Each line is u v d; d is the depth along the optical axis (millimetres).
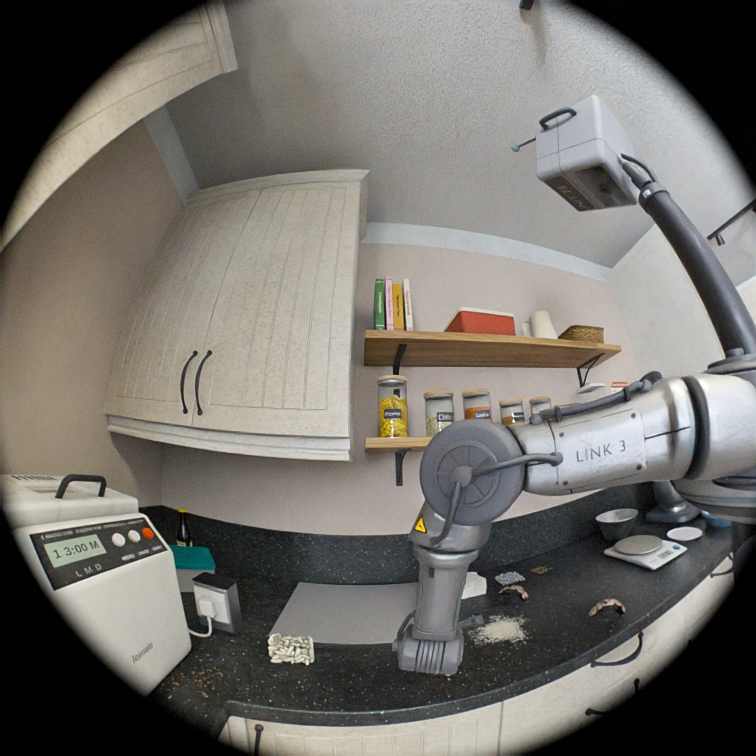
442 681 252
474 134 808
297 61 486
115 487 526
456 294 1212
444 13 349
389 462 938
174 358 614
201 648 261
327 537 809
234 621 363
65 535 146
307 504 858
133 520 285
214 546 731
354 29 403
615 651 232
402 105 702
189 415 567
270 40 395
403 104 698
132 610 172
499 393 1063
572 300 1303
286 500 854
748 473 62
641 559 429
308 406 610
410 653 162
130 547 232
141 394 563
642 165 237
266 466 888
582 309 1291
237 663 253
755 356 73
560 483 154
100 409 514
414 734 181
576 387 1110
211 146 737
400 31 413
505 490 165
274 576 726
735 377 78
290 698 201
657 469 111
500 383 1079
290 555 767
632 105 462
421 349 919
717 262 159
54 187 143
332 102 673
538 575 630
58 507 163
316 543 796
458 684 239
